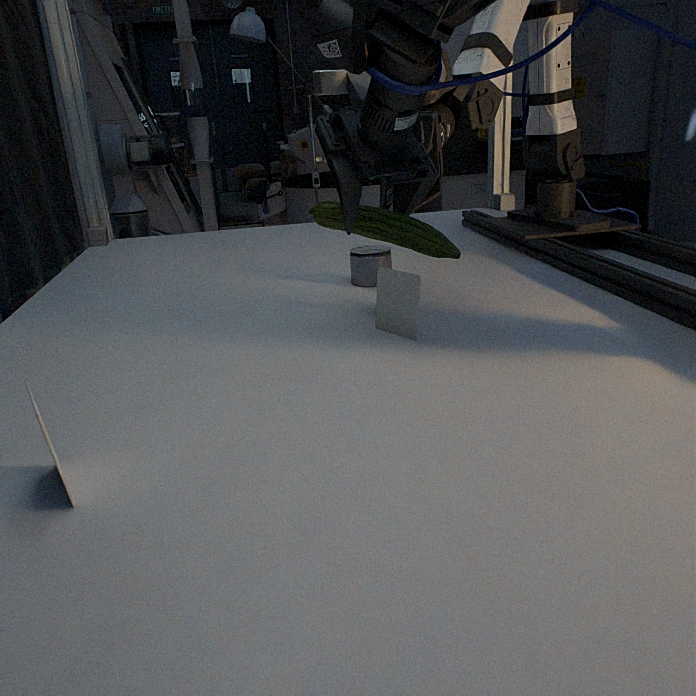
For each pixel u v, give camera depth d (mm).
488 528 379
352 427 511
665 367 586
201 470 462
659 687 272
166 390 605
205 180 3495
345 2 601
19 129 1066
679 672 279
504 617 313
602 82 4227
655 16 4139
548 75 990
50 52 2610
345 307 829
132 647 310
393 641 303
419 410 532
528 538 368
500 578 339
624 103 4231
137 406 575
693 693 269
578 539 365
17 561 378
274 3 9761
